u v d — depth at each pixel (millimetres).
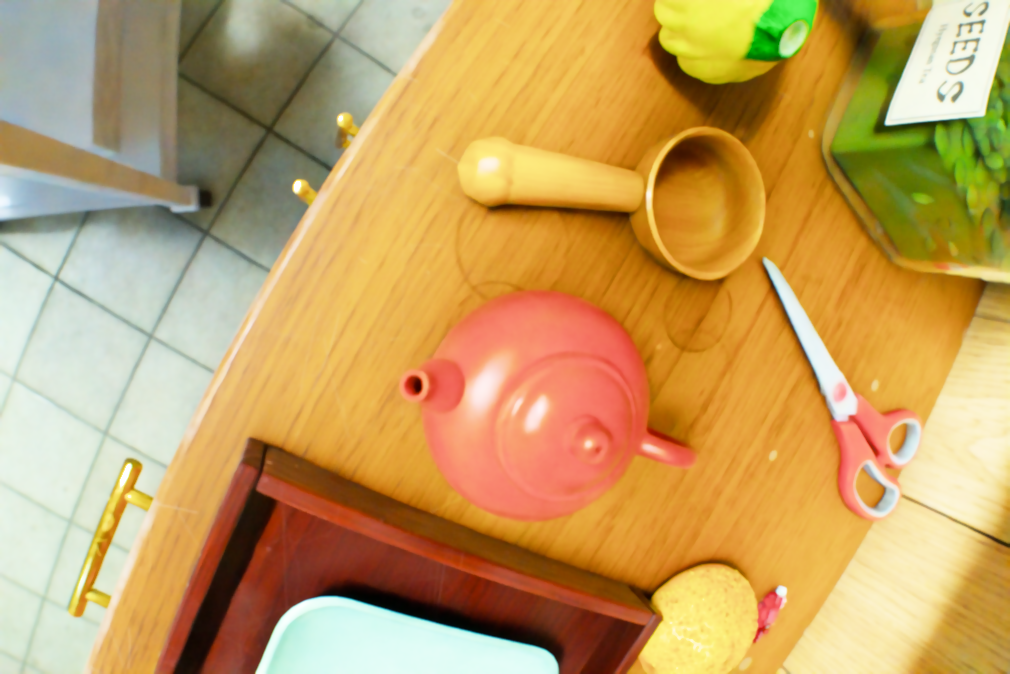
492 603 242
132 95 612
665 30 202
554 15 205
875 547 329
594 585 246
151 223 840
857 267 284
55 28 483
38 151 293
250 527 201
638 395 188
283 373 201
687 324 253
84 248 808
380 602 225
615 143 224
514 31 201
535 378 166
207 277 889
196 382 917
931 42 205
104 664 197
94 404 862
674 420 261
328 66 879
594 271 232
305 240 194
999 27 171
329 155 914
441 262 212
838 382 285
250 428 201
